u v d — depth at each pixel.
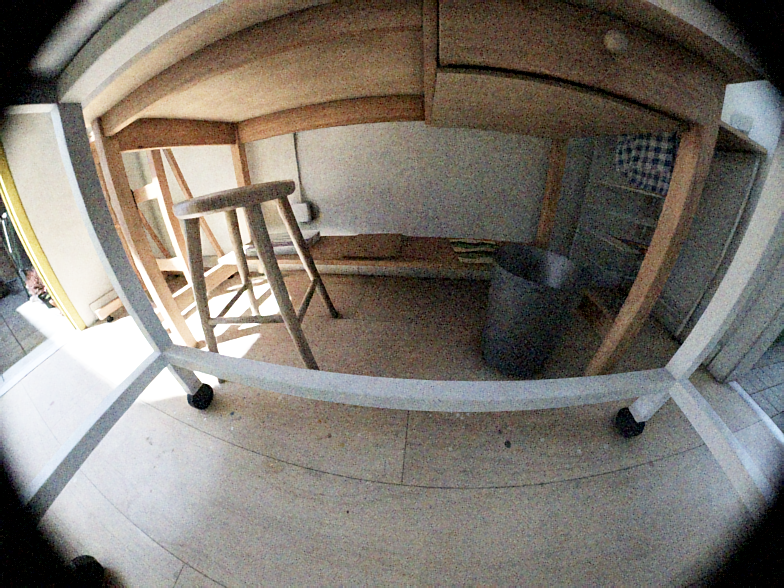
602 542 0.202
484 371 0.577
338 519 0.289
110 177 0.315
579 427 0.402
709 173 0.415
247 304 0.865
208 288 0.702
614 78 0.175
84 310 0.640
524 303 0.439
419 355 0.637
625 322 0.383
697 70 0.125
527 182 0.787
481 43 0.190
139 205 0.910
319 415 0.471
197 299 0.426
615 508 0.241
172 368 0.361
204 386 0.449
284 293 0.451
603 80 0.181
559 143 0.622
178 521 0.225
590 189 0.749
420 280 1.024
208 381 0.521
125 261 0.263
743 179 0.298
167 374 0.518
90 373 0.450
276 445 0.398
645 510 0.217
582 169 0.717
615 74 0.172
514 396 0.286
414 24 0.195
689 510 0.178
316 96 0.582
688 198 0.227
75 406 0.336
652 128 0.247
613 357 0.419
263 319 0.467
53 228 0.464
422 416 0.473
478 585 0.194
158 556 0.163
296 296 0.918
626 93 0.182
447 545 0.252
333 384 0.314
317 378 0.322
